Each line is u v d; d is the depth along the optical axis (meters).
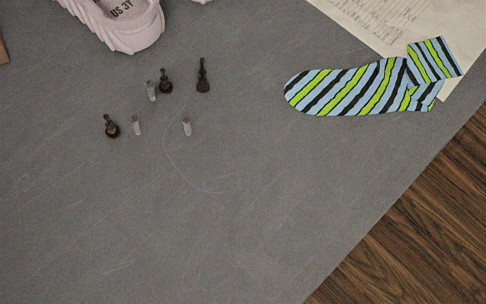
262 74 0.637
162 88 0.616
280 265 0.557
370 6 0.684
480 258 1.039
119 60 0.632
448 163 1.108
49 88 0.613
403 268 1.022
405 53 0.661
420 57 0.648
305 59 0.649
